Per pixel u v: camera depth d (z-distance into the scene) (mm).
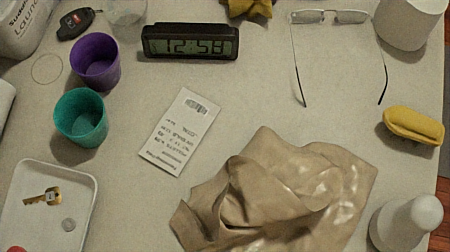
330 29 671
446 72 1775
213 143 601
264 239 546
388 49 662
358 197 564
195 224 514
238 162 539
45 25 655
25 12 581
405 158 599
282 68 644
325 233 555
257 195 513
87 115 610
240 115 616
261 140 568
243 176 535
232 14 644
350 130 612
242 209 536
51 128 604
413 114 570
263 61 647
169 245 552
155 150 592
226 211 527
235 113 617
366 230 562
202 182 582
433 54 662
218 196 521
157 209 568
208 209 506
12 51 613
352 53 657
